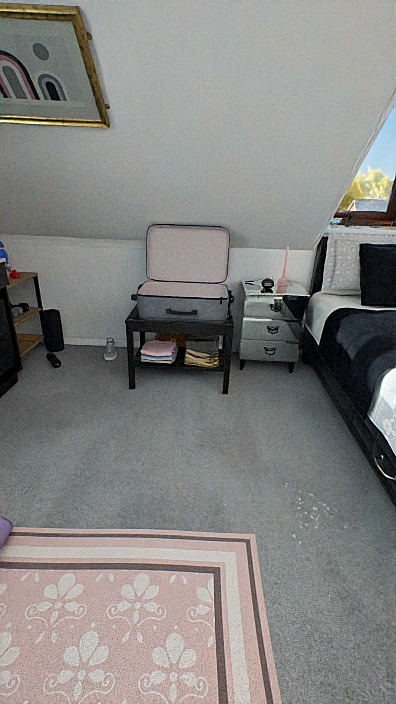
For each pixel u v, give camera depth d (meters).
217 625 1.109
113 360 2.810
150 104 1.659
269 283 2.504
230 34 1.383
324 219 2.337
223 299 2.134
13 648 1.045
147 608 1.147
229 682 0.987
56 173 2.089
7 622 1.104
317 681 1.002
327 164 1.924
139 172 2.043
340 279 2.493
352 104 1.613
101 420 2.070
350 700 0.970
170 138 1.821
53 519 1.446
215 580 1.234
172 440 1.923
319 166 1.938
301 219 2.347
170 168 2.002
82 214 2.420
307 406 2.281
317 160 1.902
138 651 1.043
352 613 1.163
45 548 1.324
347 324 1.966
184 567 1.272
